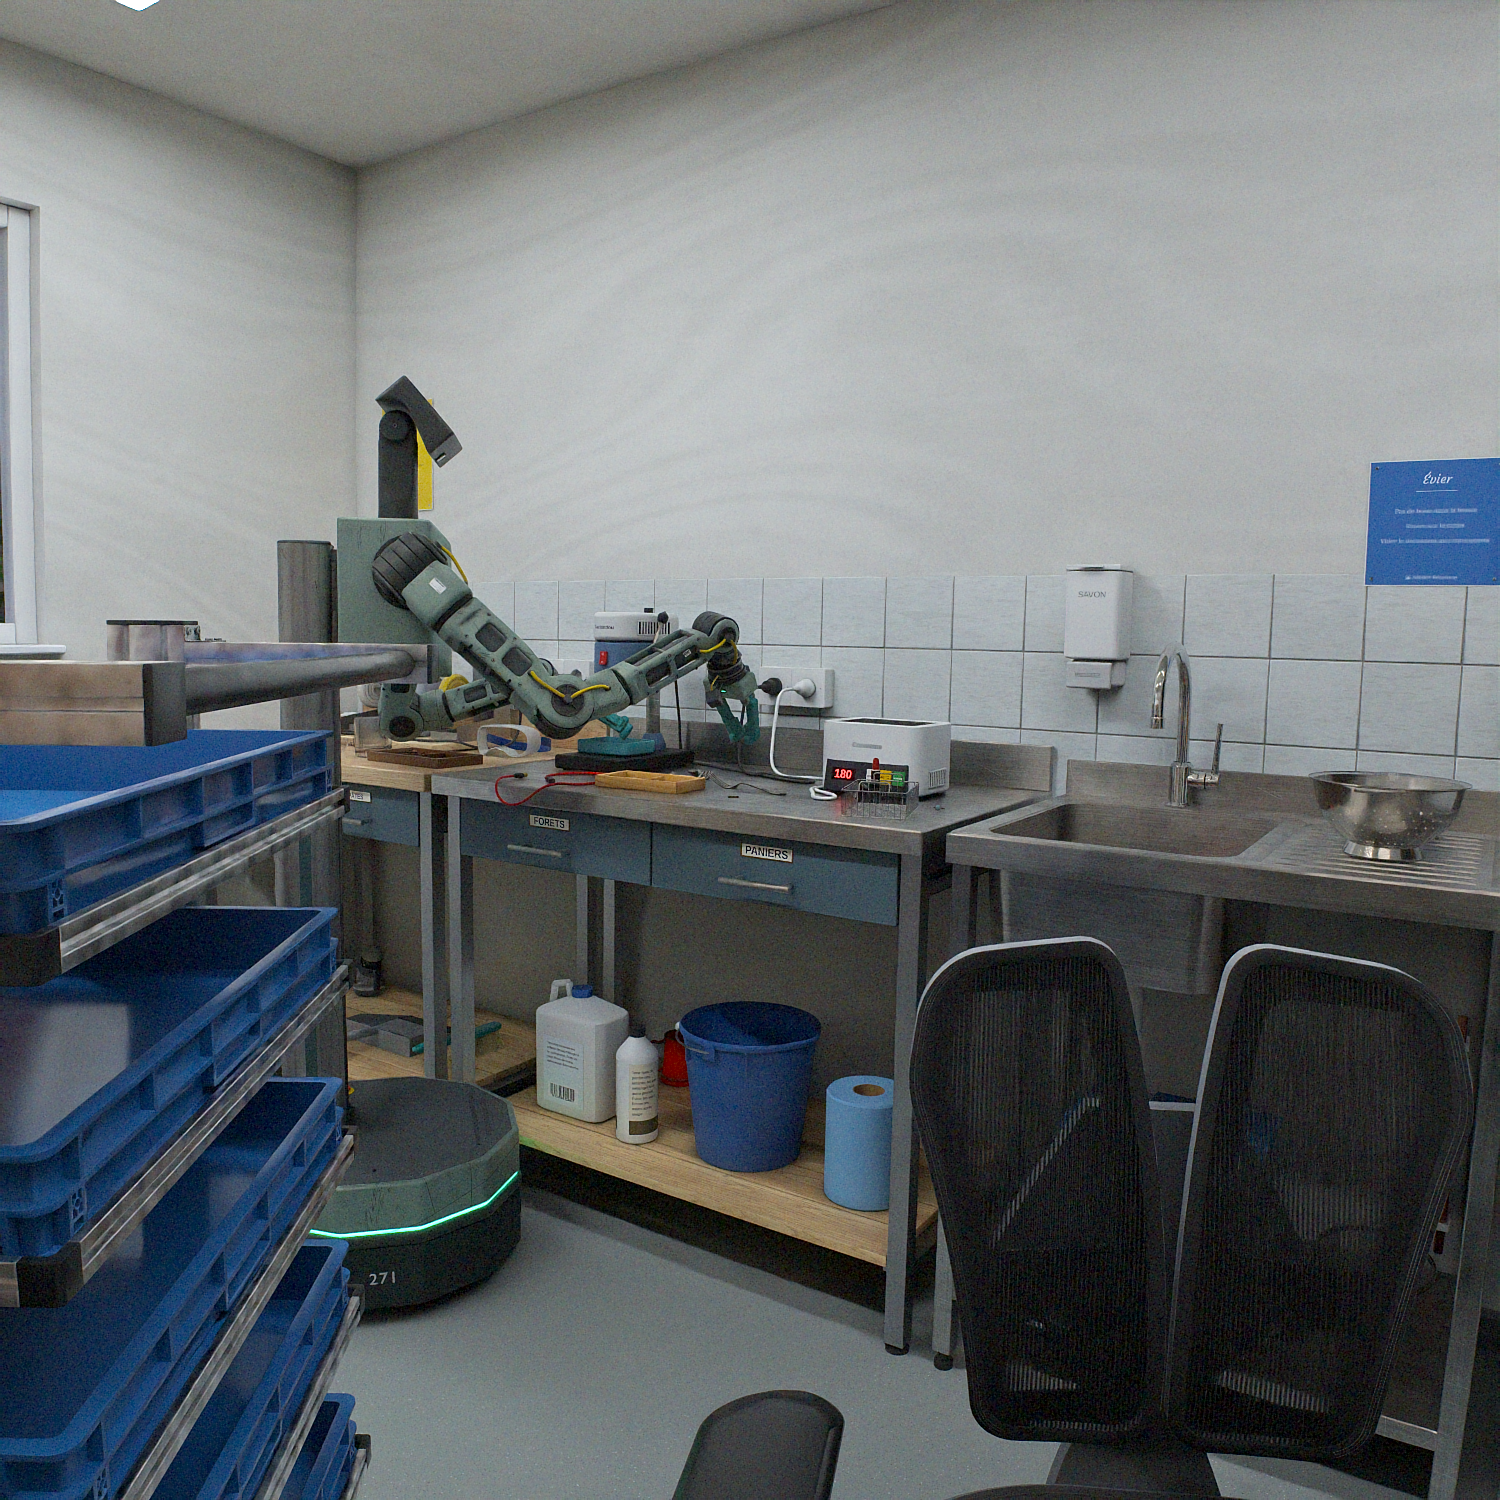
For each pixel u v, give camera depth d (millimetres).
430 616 1888
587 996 2533
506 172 3004
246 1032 980
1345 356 1985
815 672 2564
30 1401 793
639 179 2774
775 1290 2164
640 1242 2331
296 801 1111
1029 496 2316
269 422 3155
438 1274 2047
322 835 2076
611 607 2913
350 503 3396
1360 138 1941
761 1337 2015
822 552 2581
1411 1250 987
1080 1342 1045
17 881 626
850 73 2453
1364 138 1938
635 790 2249
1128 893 1724
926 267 2395
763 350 2623
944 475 2411
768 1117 2253
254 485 3132
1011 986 1082
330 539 3348
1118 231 2179
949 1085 1058
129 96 2754
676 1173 2264
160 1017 1060
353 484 3399
